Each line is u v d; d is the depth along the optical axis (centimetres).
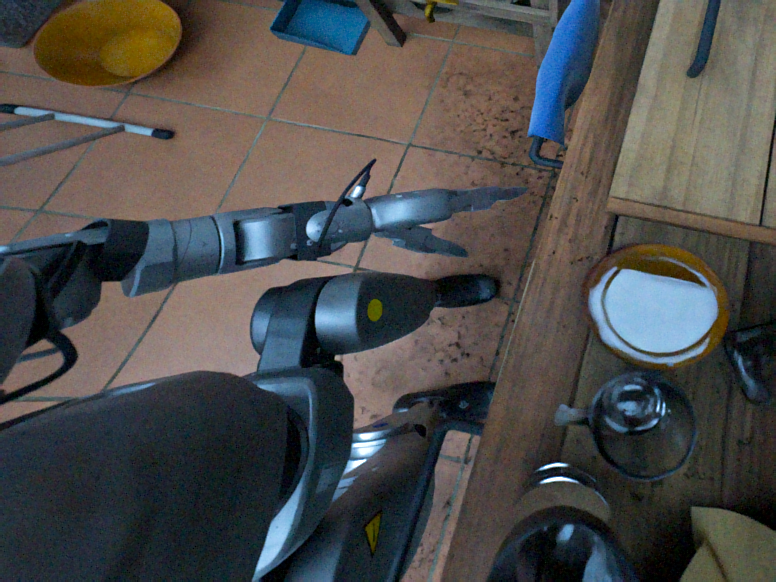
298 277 130.0
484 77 149.9
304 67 150.8
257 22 156.0
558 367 45.7
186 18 156.4
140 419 32.4
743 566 40.6
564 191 51.2
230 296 128.4
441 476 115.8
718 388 45.2
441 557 112.1
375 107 146.4
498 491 42.7
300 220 54.7
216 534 37.4
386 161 140.7
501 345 124.6
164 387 37.6
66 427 29.9
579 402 44.7
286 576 55.8
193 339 125.1
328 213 56.0
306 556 56.6
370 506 60.9
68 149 141.7
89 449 29.9
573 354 46.0
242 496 39.8
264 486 42.8
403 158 141.1
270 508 44.4
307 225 54.8
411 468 69.6
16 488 27.6
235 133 143.5
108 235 45.4
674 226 49.7
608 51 56.9
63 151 141.5
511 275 130.3
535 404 44.7
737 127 51.7
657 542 41.9
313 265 131.0
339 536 57.6
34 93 147.5
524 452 43.5
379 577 60.2
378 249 132.4
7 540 27.2
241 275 130.1
